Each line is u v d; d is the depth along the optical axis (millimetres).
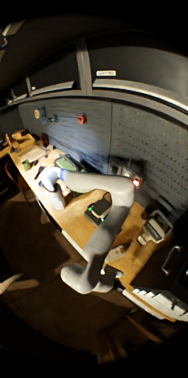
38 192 981
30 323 688
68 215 816
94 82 297
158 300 181
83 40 149
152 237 512
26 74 542
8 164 1629
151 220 488
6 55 160
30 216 1915
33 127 1622
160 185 553
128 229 693
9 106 1529
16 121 1830
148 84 181
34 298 1019
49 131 1288
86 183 448
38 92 574
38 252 1504
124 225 716
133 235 660
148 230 544
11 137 1969
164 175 498
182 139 308
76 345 392
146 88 186
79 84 367
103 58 197
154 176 563
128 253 591
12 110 1625
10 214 1970
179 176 413
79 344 409
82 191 489
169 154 412
